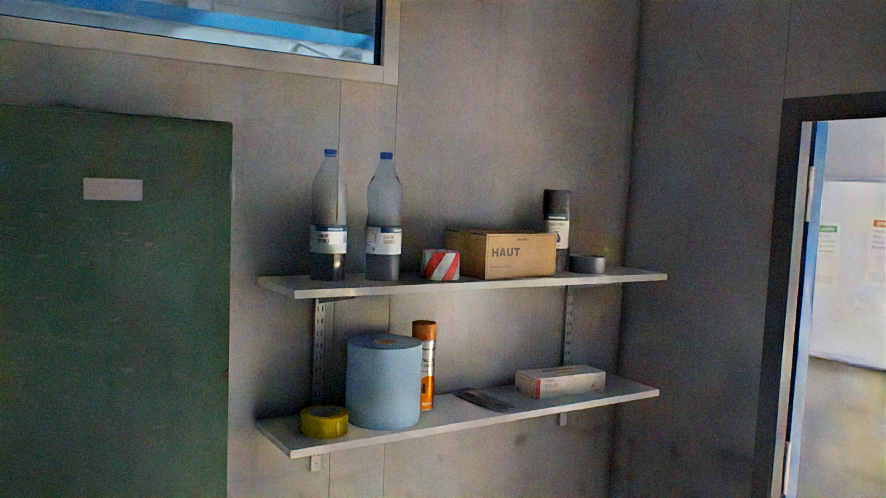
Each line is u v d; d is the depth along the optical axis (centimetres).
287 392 192.4
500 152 221.3
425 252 191.7
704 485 227.7
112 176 123.3
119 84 164.1
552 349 240.0
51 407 121.8
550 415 242.3
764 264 209.7
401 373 183.0
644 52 245.0
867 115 185.1
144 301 128.0
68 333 122.1
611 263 250.4
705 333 226.6
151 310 128.7
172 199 128.8
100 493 127.2
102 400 125.9
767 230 208.8
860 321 324.7
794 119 201.2
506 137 222.0
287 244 188.5
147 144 125.8
